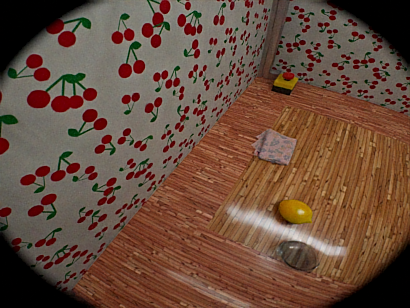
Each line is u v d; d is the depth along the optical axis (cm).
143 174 39.5
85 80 18.6
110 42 18.4
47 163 19.6
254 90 71.2
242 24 41.0
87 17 14.6
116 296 34.9
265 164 52.5
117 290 35.7
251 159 53.6
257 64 68.1
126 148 30.5
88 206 29.3
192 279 37.1
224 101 58.7
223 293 35.3
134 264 39.0
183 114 40.8
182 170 52.3
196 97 41.8
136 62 23.0
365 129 58.9
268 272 37.4
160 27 22.7
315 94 69.3
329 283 35.1
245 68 59.2
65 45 14.8
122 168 32.3
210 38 33.7
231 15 34.9
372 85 60.7
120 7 16.6
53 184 21.6
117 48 19.6
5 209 16.9
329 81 67.7
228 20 35.1
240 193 47.9
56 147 19.7
